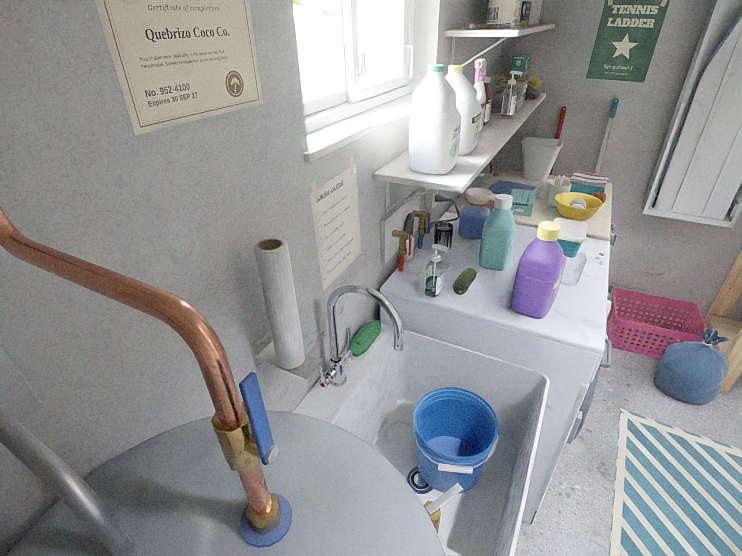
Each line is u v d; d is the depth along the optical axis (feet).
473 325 4.061
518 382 3.990
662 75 6.536
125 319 1.914
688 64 6.313
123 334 1.923
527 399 4.030
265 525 1.423
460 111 3.997
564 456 6.110
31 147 1.418
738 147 6.252
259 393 1.055
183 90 1.897
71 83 1.481
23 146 1.396
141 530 1.480
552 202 6.124
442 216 5.918
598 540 5.101
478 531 3.597
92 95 1.555
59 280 1.609
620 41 6.575
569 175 7.975
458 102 3.968
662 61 6.448
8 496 1.613
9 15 1.273
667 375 6.823
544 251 3.576
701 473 5.770
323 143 3.025
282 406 3.394
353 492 1.594
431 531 1.482
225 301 2.495
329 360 3.690
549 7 6.798
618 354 7.888
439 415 4.253
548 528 5.251
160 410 2.233
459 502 3.822
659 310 8.234
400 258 4.590
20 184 1.415
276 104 2.482
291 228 2.923
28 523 1.710
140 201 1.842
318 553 1.406
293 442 1.792
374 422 4.311
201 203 2.155
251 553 1.405
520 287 3.797
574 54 6.963
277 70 2.418
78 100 1.516
